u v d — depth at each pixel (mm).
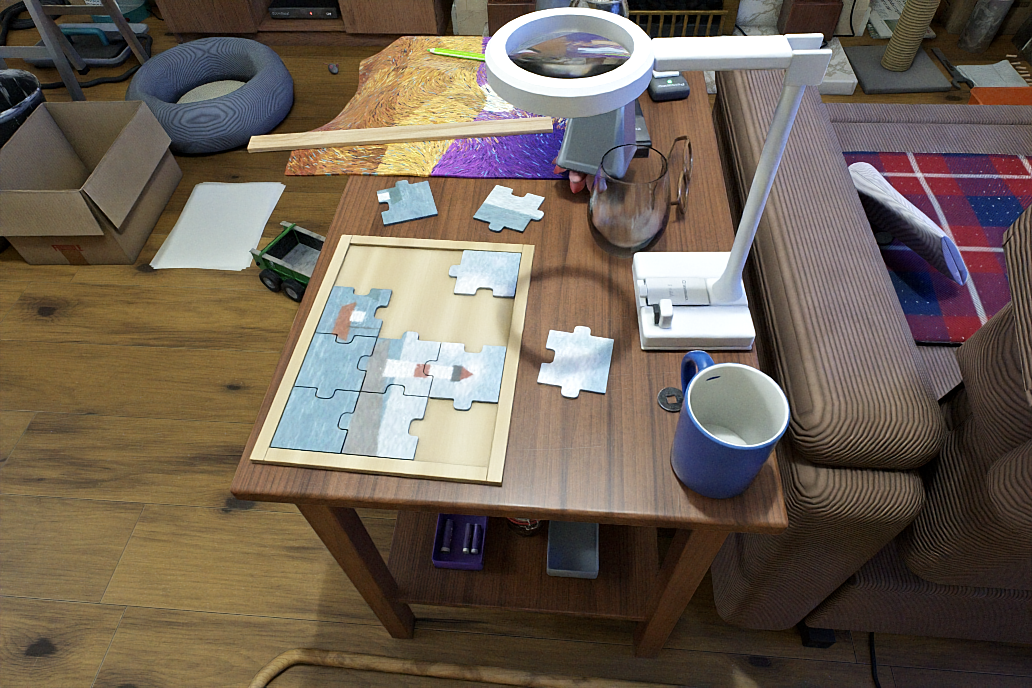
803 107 918
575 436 595
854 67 2073
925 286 869
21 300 1593
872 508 620
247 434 1330
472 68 998
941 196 981
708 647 1047
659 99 925
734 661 1033
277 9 2276
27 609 1125
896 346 652
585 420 606
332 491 570
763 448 478
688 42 467
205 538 1194
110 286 1612
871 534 651
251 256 1660
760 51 456
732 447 477
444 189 826
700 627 1067
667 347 648
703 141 869
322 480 577
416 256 747
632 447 586
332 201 1786
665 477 567
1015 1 2120
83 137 1790
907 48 1986
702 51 458
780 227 772
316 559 1162
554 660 1044
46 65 2304
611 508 551
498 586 948
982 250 907
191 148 1892
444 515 1017
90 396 1404
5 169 1591
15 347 1499
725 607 925
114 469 1291
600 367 638
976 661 1020
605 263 733
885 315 677
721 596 929
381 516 1208
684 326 638
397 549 988
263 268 1579
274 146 880
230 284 1601
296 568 1153
